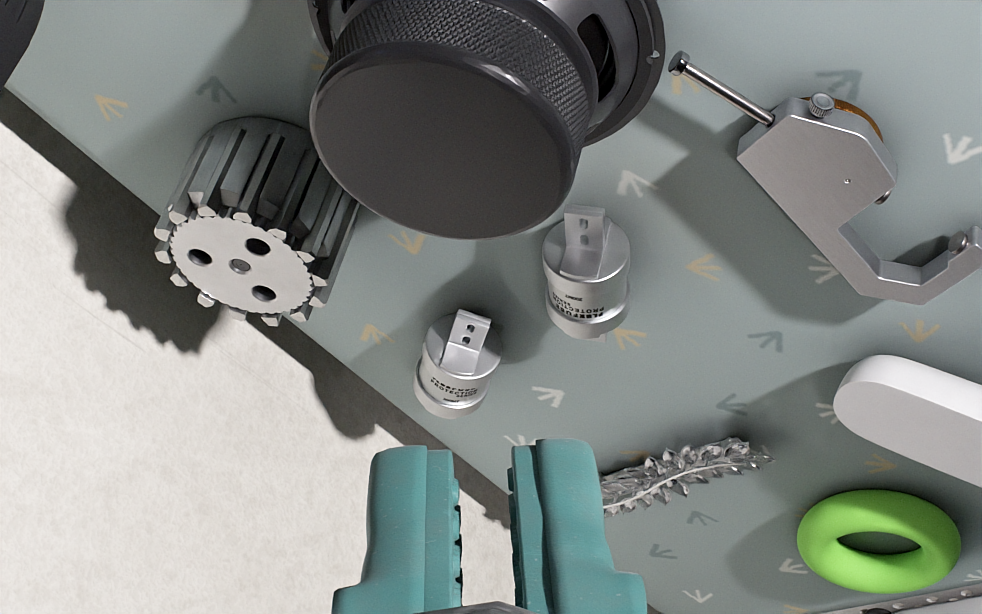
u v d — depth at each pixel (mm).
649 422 579
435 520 182
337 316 572
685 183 466
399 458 196
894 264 463
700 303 512
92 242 560
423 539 178
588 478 190
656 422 578
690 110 440
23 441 513
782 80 421
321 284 482
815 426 554
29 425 517
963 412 480
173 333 578
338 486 621
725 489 605
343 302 564
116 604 523
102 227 566
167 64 479
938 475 561
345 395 639
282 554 588
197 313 590
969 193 438
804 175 431
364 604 165
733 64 421
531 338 553
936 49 397
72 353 540
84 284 552
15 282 529
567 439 200
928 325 492
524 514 183
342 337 583
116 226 571
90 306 552
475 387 540
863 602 659
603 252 477
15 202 538
